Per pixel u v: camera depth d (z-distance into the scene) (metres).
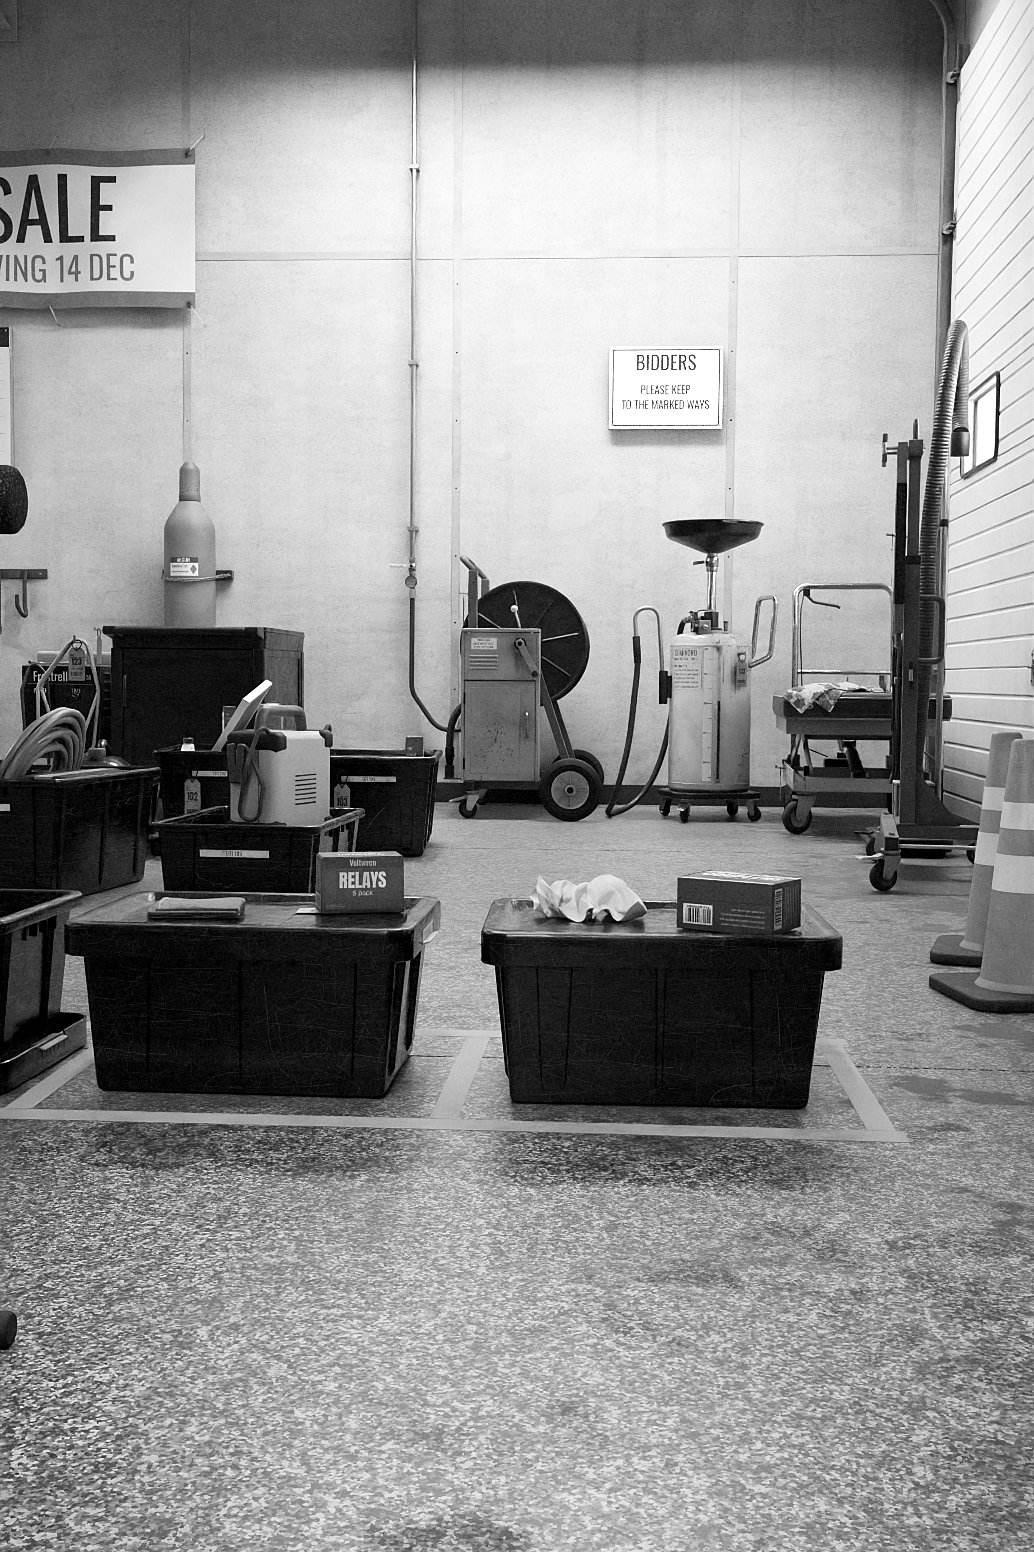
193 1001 2.187
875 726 5.921
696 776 6.543
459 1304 1.474
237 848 3.959
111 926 2.162
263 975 2.174
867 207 7.214
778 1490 1.144
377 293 7.372
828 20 7.183
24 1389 1.295
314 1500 1.124
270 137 7.366
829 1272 1.563
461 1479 1.154
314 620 7.469
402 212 7.346
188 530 7.213
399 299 7.367
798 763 6.810
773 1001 2.125
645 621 7.372
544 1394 1.291
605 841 5.713
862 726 5.927
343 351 7.396
